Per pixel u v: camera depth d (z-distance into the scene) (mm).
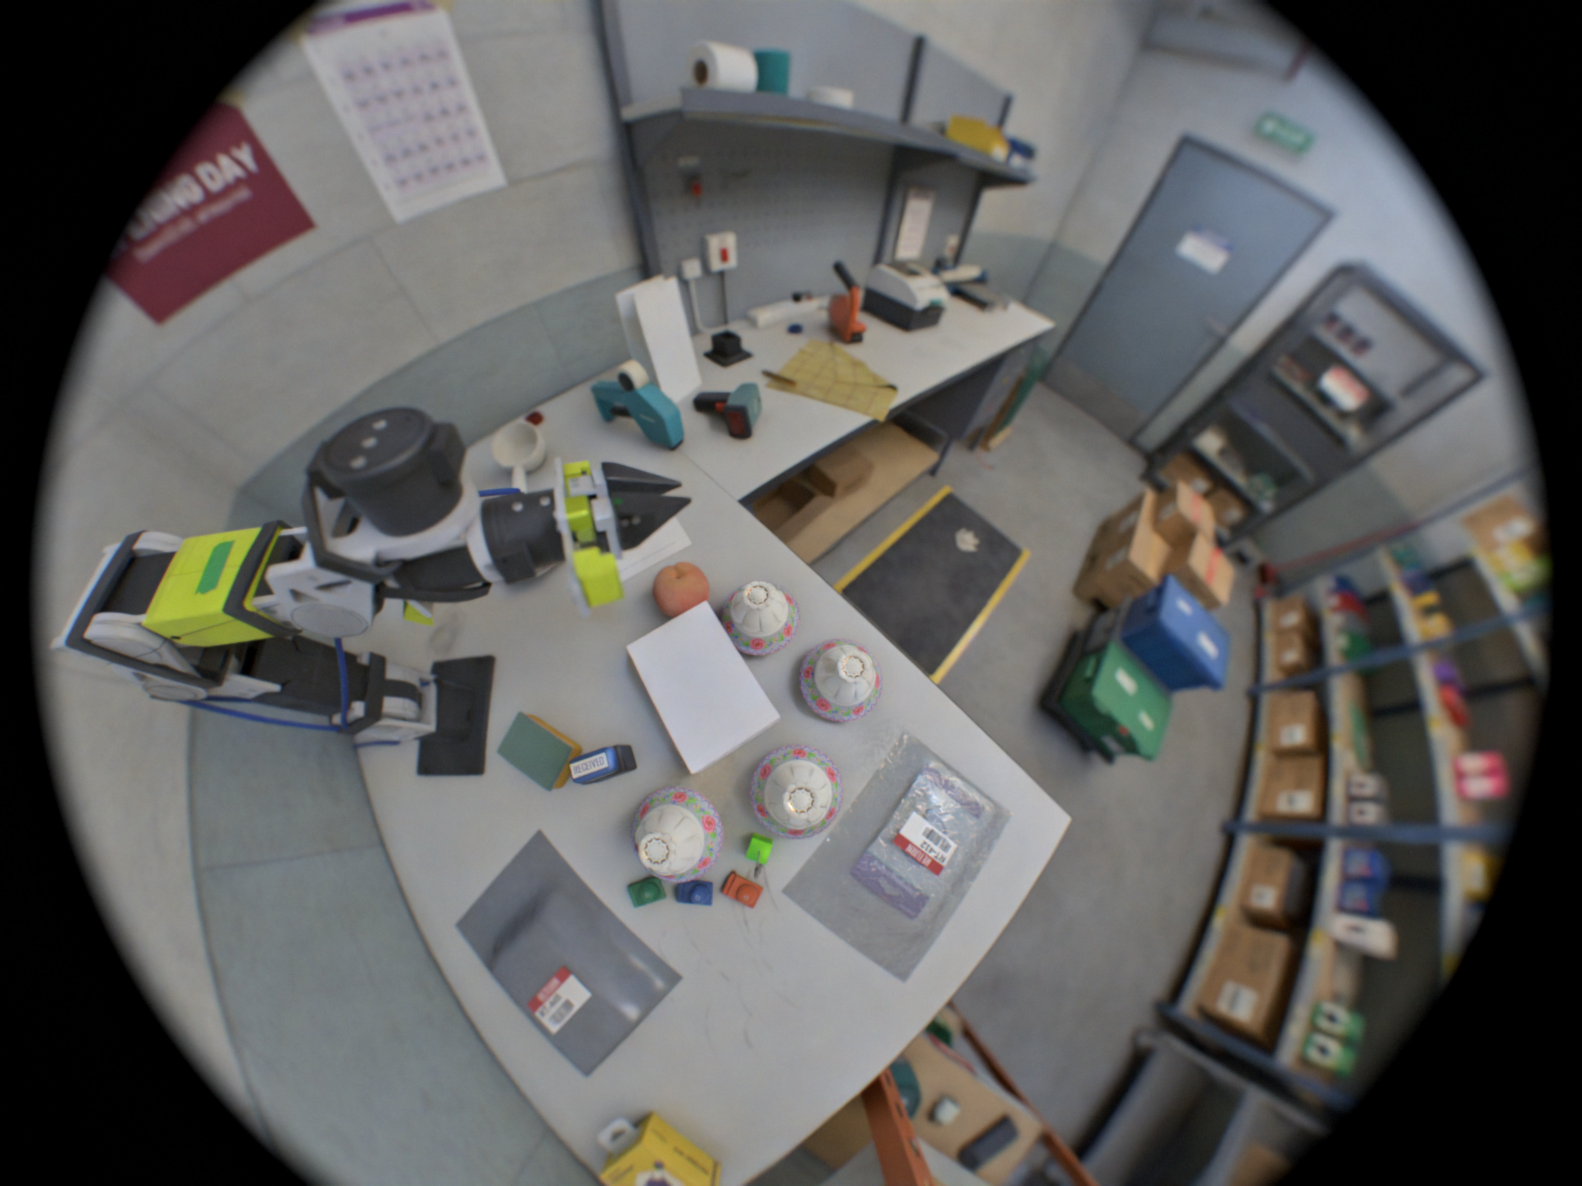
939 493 1836
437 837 312
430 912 267
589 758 329
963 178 922
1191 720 1291
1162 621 905
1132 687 1016
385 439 104
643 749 397
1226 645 878
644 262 621
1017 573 1627
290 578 94
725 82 307
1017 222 1374
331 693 198
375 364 388
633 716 415
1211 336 1416
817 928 316
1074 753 1229
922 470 1645
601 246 537
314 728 191
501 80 216
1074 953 859
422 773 338
